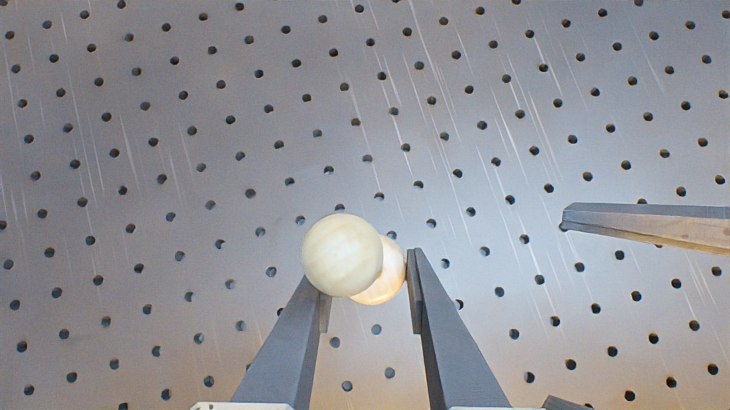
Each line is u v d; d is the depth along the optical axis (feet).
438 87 1.182
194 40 1.216
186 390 1.060
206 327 1.084
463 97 1.176
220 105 1.182
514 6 1.219
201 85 1.193
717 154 1.139
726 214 0.350
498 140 1.154
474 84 1.182
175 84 1.194
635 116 1.160
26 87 1.199
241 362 1.069
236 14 1.227
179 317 1.090
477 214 1.122
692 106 1.162
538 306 1.081
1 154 1.168
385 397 1.051
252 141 1.164
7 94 1.197
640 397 1.042
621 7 1.213
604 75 1.181
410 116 1.169
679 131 1.151
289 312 0.410
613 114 1.162
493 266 1.099
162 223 1.130
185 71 1.201
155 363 1.072
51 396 1.063
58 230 1.131
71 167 1.161
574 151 1.146
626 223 0.371
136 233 1.127
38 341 1.085
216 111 1.180
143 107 1.201
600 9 1.217
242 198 1.138
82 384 1.066
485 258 1.103
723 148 1.142
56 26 1.229
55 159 1.163
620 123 1.157
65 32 1.226
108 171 1.156
